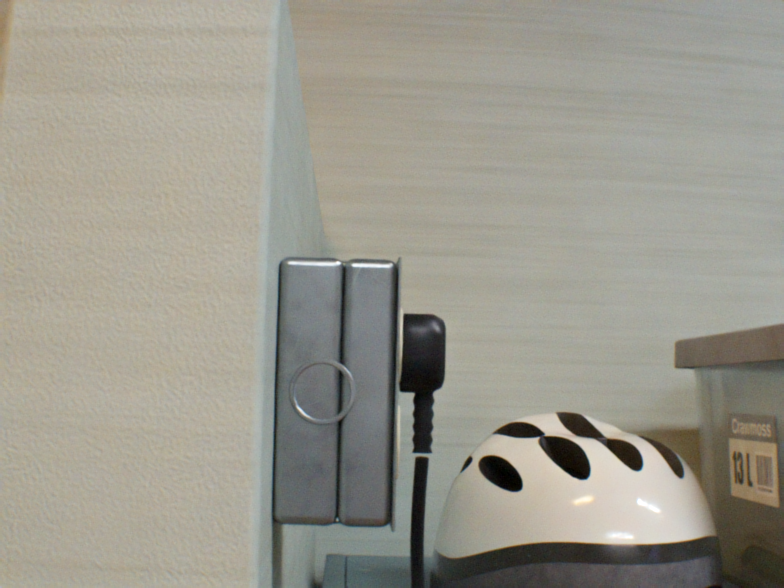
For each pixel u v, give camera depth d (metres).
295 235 0.519
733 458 0.809
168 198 0.355
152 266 0.353
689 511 0.652
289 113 0.439
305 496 0.402
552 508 0.652
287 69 0.415
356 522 0.402
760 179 1.033
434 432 1.000
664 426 1.009
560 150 1.026
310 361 0.405
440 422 1.001
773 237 1.029
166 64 0.359
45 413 0.348
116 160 0.356
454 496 0.739
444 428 1.001
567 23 1.037
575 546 0.633
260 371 0.353
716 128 1.035
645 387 1.011
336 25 1.027
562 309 1.014
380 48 1.027
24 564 0.343
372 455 0.404
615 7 1.041
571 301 1.015
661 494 0.647
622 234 1.022
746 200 1.031
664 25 1.042
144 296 0.352
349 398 0.405
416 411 0.430
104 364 0.350
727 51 1.042
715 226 1.027
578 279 1.017
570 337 1.012
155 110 0.357
